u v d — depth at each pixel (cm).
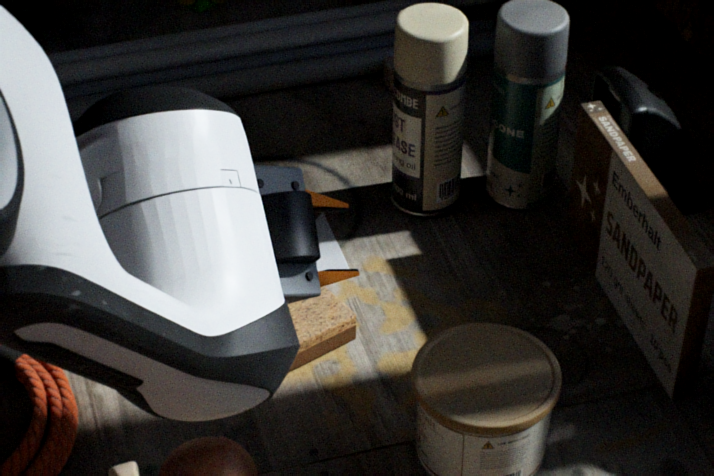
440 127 137.6
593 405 125.4
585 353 130.2
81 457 120.9
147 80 159.2
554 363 117.2
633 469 119.9
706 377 127.8
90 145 81.4
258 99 159.5
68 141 64.6
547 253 140.4
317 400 126.0
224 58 163.6
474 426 112.2
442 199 143.2
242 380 78.7
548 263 139.3
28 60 61.7
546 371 116.8
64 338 68.3
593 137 132.2
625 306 132.1
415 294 136.1
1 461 120.5
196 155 80.4
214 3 173.9
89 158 81.1
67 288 64.8
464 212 145.0
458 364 117.4
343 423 123.9
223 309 78.0
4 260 63.0
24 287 63.5
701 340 122.0
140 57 161.3
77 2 175.1
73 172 64.8
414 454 121.3
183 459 111.4
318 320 129.2
